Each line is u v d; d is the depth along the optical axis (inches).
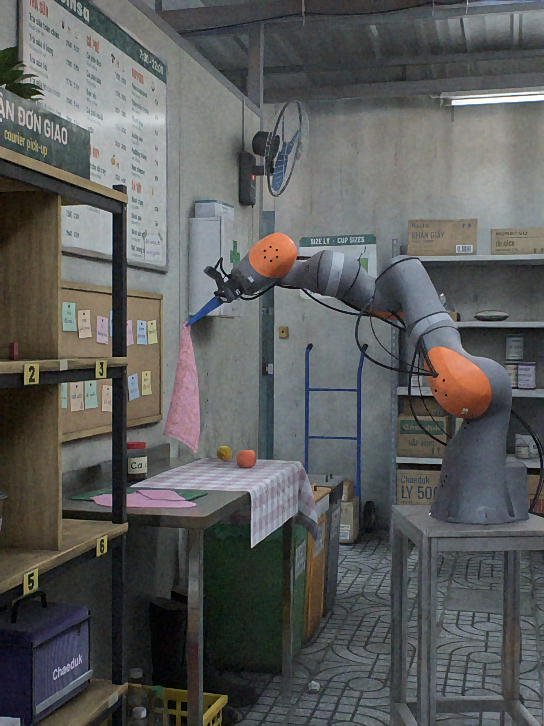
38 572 66.96
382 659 140.10
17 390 71.86
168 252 127.03
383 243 234.07
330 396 238.29
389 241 233.69
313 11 160.65
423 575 95.00
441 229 215.39
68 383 99.03
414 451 217.75
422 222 216.27
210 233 136.07
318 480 164.74
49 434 71.27
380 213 234.09
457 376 98.73
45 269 71.04
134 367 116.38
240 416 164.17
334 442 238.31
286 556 122.96
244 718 118.02
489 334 228.19
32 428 71.62
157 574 126.10
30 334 71.48
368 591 178.01
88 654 80.92
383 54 210.66
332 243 237.17
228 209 141.32
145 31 119.90
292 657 135.71
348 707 121.72
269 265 108.80
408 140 231.96
